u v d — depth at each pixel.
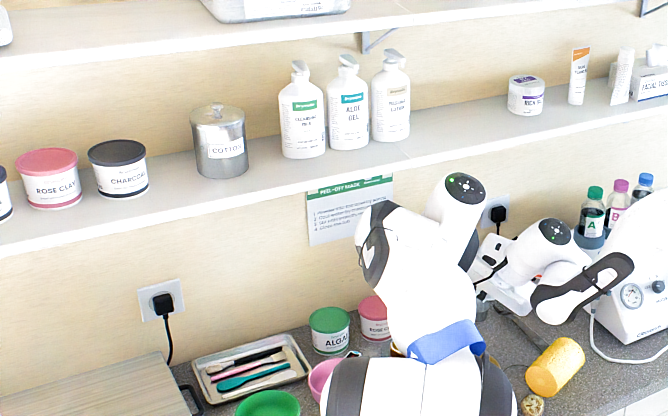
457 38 1.882
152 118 1.565
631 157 2.436
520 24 1.968
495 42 1.950
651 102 2.092
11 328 1.597
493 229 2.240
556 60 2.088
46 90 1.436
